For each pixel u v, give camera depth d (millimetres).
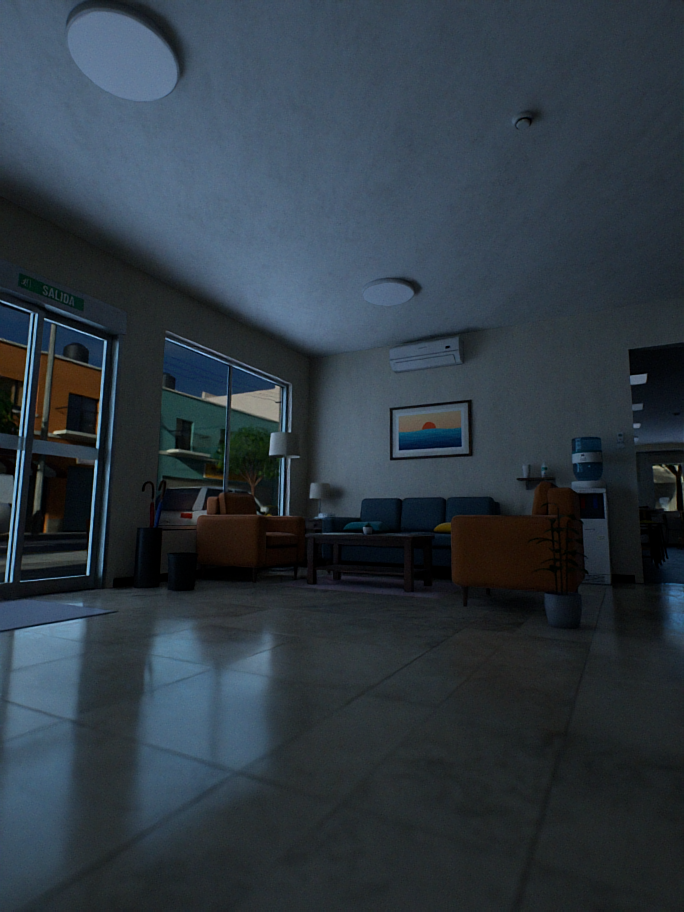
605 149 3053
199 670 1881
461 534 3404
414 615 3045
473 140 2992
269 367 6215
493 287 4851
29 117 2856
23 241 3677
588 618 3008
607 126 2876
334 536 4363
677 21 2273
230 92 2675
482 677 1832
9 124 2909
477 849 865
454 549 3423
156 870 805
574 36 2348
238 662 1993
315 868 813
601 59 2463
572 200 3537
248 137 2988
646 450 14155
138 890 761
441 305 5265
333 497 6592
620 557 4993
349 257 4330
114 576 4179
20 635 2413
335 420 6720
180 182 3392
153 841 877
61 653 2098
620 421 5139
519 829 923
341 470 6585
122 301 4395
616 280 4686
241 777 1099
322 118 2841
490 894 760
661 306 5093
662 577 5430
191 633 2495
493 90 2646
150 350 4632
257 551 4563
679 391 8537
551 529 2863
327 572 5563
